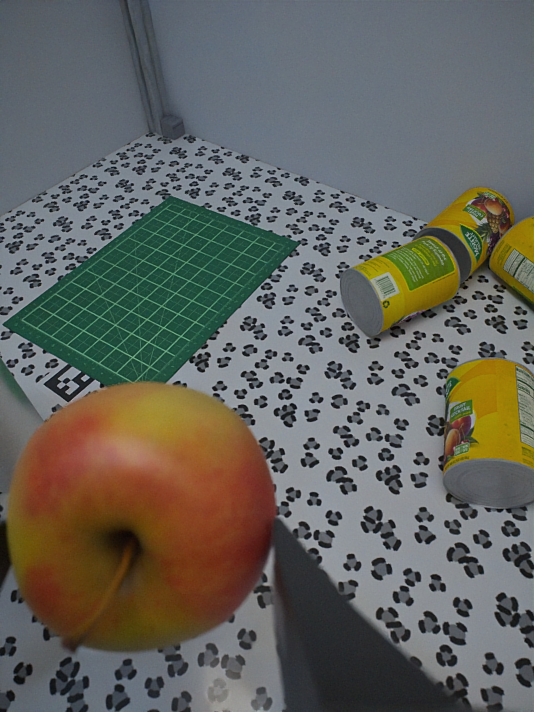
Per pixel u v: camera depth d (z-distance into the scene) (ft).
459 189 2.126
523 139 1.855
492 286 2.038
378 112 2.137
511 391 1.421
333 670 0.225
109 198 2.571
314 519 1.473
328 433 1.651
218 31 2.381
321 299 2.041
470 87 1.857
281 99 2.398
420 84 1.960
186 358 1.868
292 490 1.533
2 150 2.389
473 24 1.730
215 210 2.461
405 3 1.819
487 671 1.220
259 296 2.069
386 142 2.199
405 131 2.115
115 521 0.342
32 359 1.916
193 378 1.820
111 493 0.335
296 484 1.544
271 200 2.490
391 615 1.306
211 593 0.348
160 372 1.833
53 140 2.560
